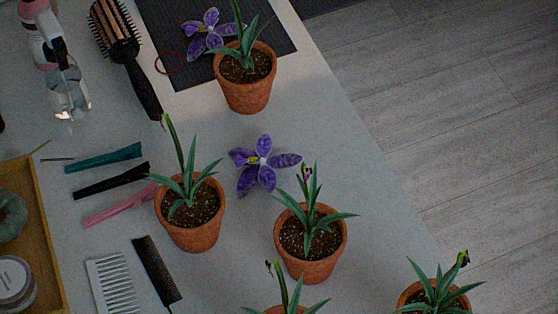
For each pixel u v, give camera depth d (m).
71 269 1.161
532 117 2.379
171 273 1.155
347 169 1.243
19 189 1.234
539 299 2.058
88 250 1.178
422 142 2.340
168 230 1.113
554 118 2.375
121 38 1.326
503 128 2.360
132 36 1.353
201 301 1.130
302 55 1.370
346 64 2.506
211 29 1.377
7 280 1.108
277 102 1.317
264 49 1.277
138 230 1.194
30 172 1.250
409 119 2.386
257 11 1.426
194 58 1.365
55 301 1.129
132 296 1.133
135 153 1.266
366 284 1.138
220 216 1.114
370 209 1.204
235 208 1.211
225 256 1.168
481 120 2.378
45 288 1.140
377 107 2.413
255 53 1.279
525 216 2.196
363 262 1.157
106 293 1.134
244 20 1.415
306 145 1.270
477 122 2.374
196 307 1.125
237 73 1.258
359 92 2.445
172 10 1.434
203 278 1.149
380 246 1.170
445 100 2.421
